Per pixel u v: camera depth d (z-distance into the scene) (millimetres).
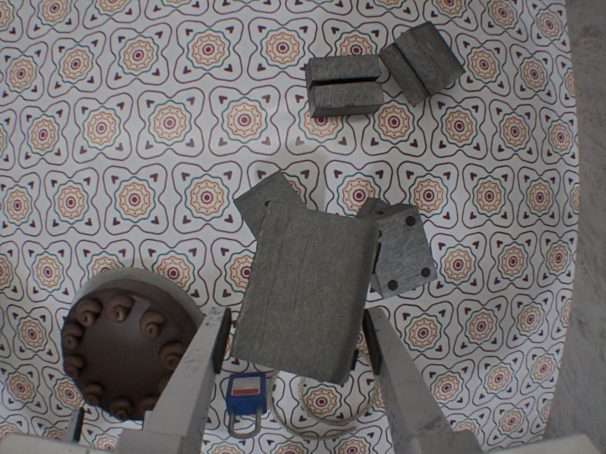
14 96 333
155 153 357
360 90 321
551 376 428
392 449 414
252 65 356
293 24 355
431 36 318
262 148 366
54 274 358
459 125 381
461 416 418
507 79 381
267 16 352
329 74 318
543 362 423
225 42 351
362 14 360
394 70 341
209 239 370
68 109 342
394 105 373
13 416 368
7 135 337
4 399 365
